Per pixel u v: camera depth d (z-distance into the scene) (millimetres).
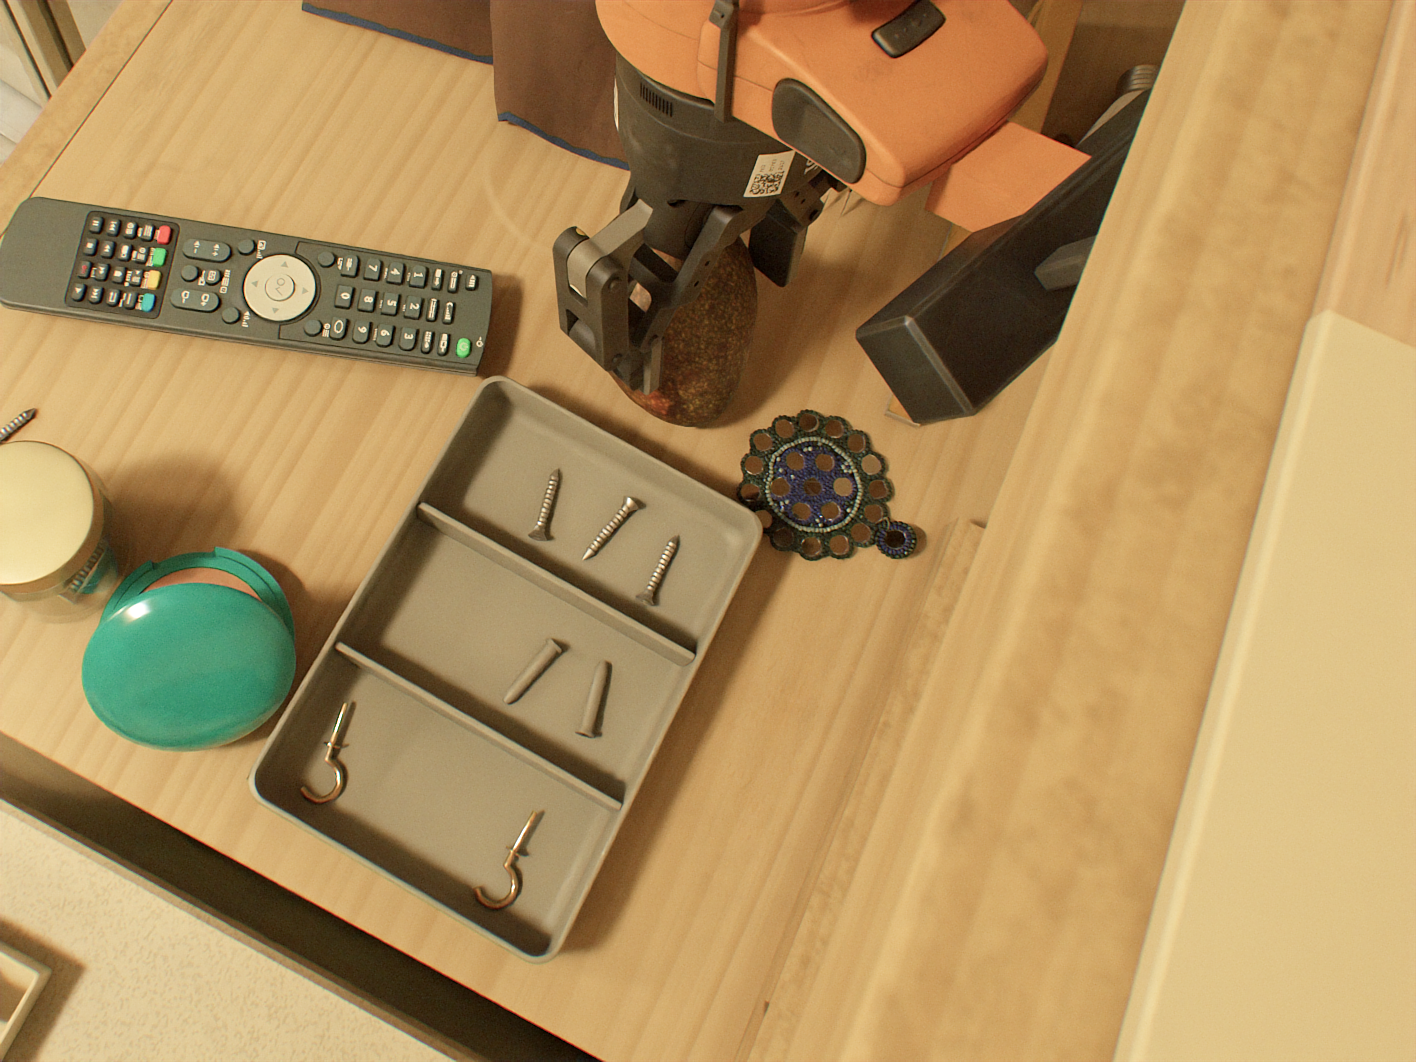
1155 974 118
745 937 523
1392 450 136
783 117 367
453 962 511
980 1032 118
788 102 362
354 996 497
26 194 601
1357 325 141
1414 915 121
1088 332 150
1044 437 147
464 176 623
